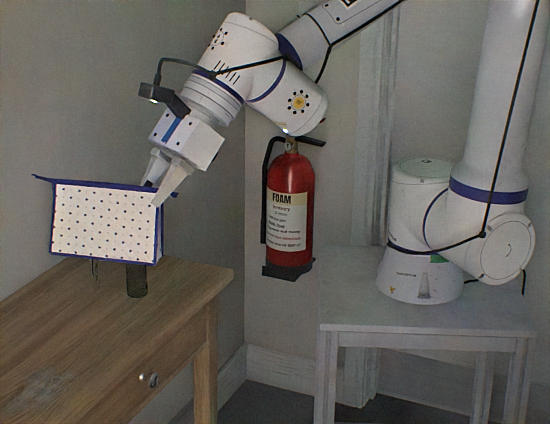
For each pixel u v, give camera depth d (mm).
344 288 2274
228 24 1646
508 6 1855
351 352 2944
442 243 2054
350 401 3008
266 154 2736
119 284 1973
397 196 2175
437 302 2211
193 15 2449
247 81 1642
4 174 1879
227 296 2935
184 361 1963
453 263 2071
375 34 2571
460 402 2958
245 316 3079
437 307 2196
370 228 2774
